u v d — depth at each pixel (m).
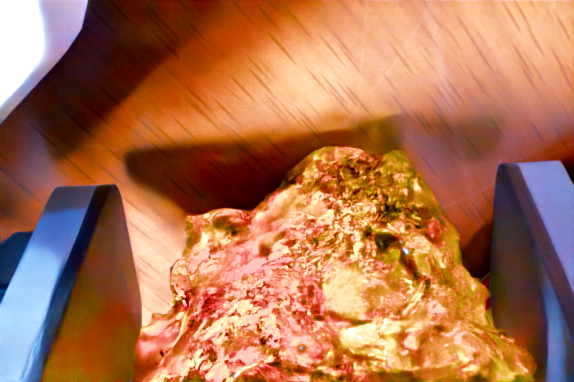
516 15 0.094
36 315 0.077
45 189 0.106
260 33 0.093
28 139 0.100
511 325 0.095
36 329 0.075
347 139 0.105
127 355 0.100
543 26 0.095
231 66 0.096
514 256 0.092
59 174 0.105
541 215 0.086
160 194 0.108
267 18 0.092
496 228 0.101
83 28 0.091
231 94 0.099
